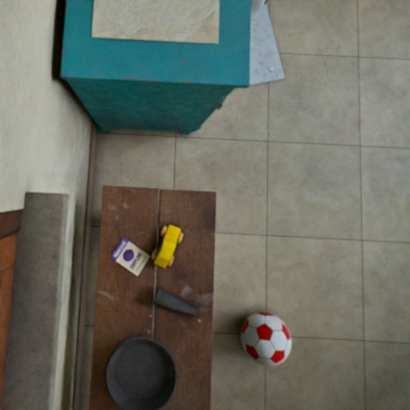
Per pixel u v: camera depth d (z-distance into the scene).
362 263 1.626
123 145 1.690
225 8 0.862
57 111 0.948
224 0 0.865
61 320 1.133
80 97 1.083
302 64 1.734
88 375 1.574
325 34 1.751
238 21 0.858
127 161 1.681
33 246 0.705
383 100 1.712
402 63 1.733
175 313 1.174
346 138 1.692
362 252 1.632
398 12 1.763
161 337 1.166
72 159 1.179
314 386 1.567
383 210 1.653
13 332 0.687
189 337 1.165
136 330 1.168
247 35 0.854
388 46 1.743
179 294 1.181
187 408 1.141
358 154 1.683
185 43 0.852
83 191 1.432
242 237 1.640
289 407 1.557
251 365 1.577
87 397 1.563
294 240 1.638
